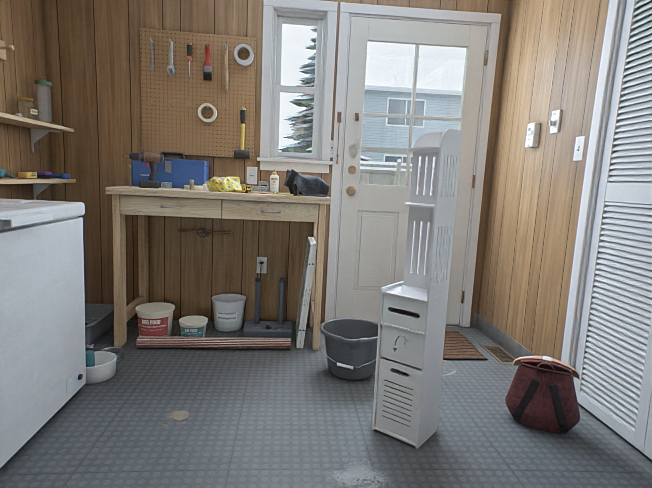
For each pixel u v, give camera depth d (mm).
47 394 1773
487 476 1642
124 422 1874
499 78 3104
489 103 3112
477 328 3315
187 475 1566
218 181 2636
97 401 2032
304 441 1792
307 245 3036
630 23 1985
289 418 1955
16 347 1558
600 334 2084
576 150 2251
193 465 1620
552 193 2459
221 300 3121
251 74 2958
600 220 2105
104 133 2962
